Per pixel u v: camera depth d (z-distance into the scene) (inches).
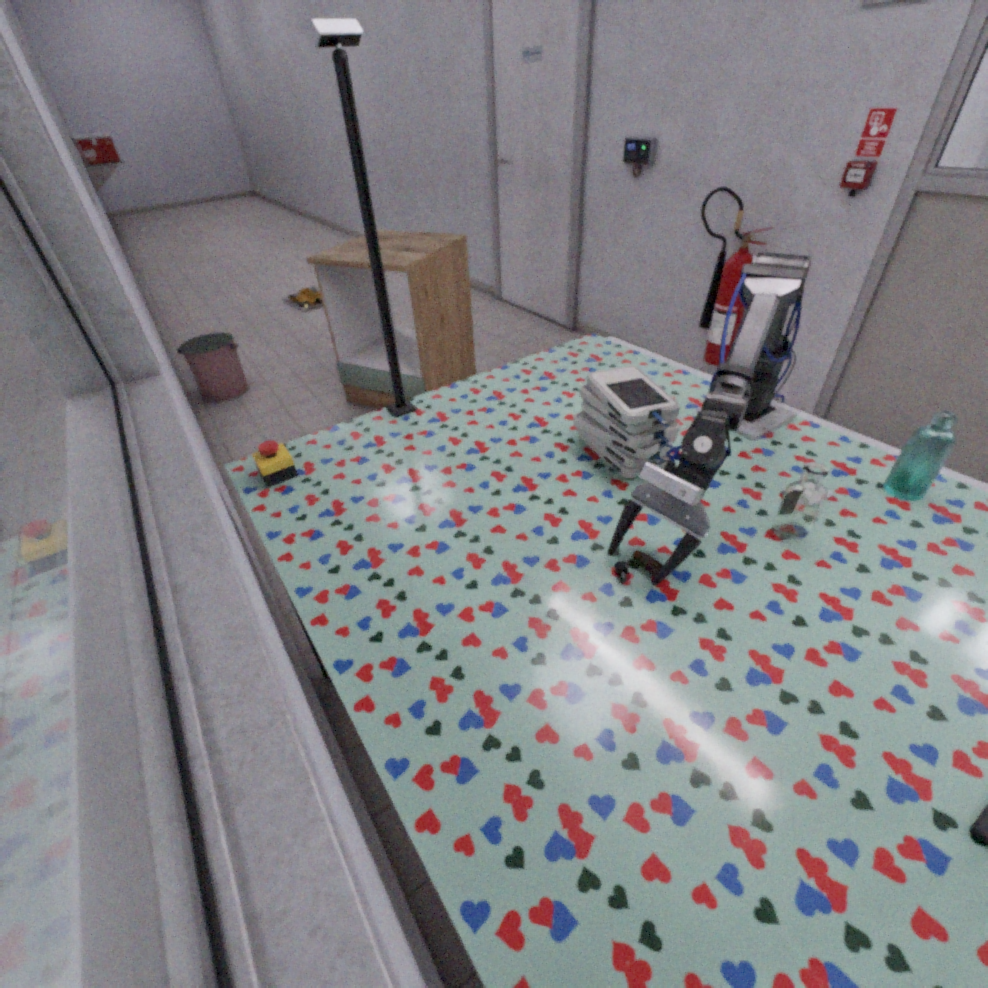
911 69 71.62
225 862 13.80
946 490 37.83
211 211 352.99
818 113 82.33
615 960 19.12
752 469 41.24
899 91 73.48
